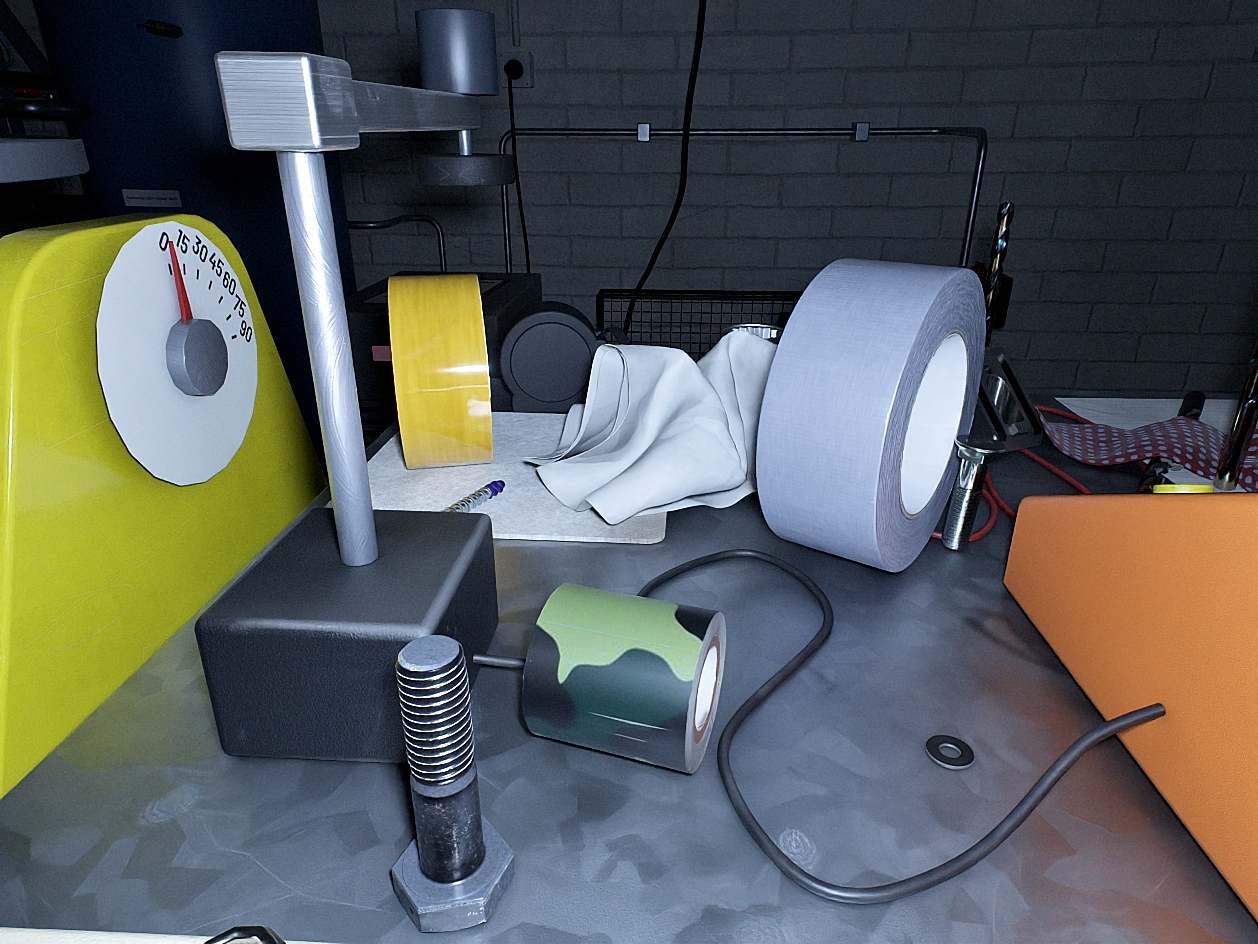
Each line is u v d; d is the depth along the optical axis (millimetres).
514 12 1899
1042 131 1932
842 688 289
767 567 367
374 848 226
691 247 2091
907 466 386
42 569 316
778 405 319
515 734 267
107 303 333
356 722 247
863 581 356
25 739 312
